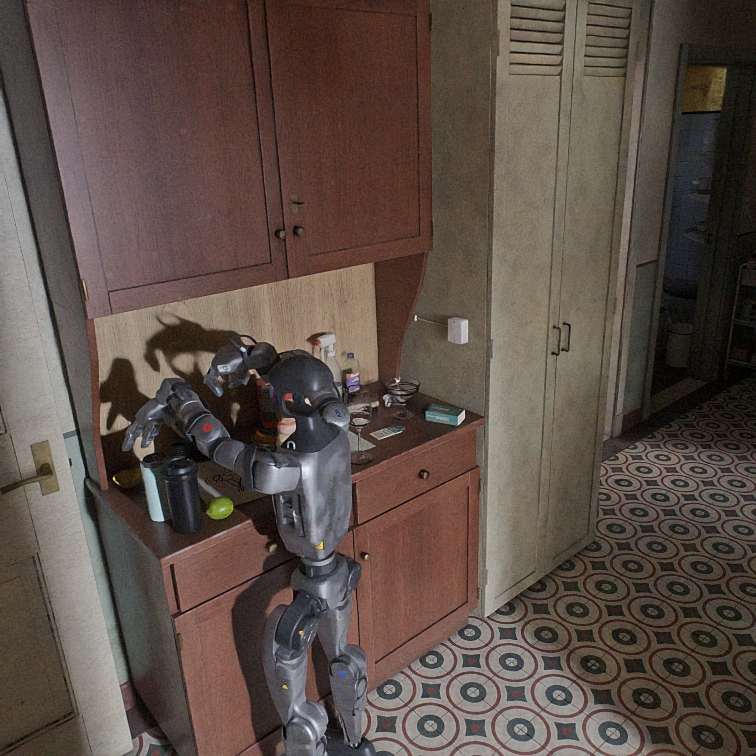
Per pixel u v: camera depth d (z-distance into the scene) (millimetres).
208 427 1519
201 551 1647
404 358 2540
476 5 1893
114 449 1972
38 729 1879
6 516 1668
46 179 1518
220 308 2083
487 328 2177
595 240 2441
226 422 2199
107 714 1994
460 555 2376
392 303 2418
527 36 1957
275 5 1658
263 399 2044
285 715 1704
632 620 2544
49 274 1709
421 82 2013
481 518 2437
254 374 2224
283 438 1967
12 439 1632
